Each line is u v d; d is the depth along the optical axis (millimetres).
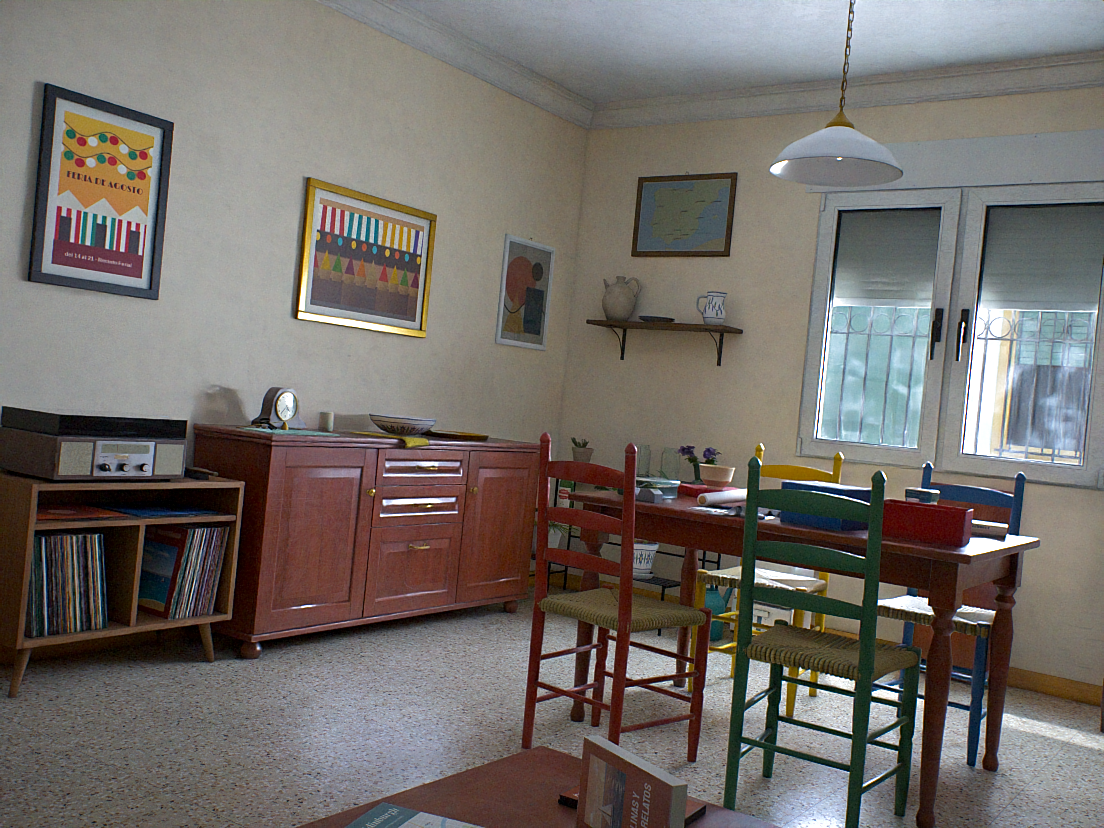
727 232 5661
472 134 5406
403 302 5083
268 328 4466
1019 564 3510
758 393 5534
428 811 1597
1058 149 4776
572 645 4723
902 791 3021
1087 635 4619
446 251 5318
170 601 3753
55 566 3393
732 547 3317
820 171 3759
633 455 3019
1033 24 4389
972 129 4994
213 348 4255
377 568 4451
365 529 4376
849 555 2743
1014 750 3790
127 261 3913
